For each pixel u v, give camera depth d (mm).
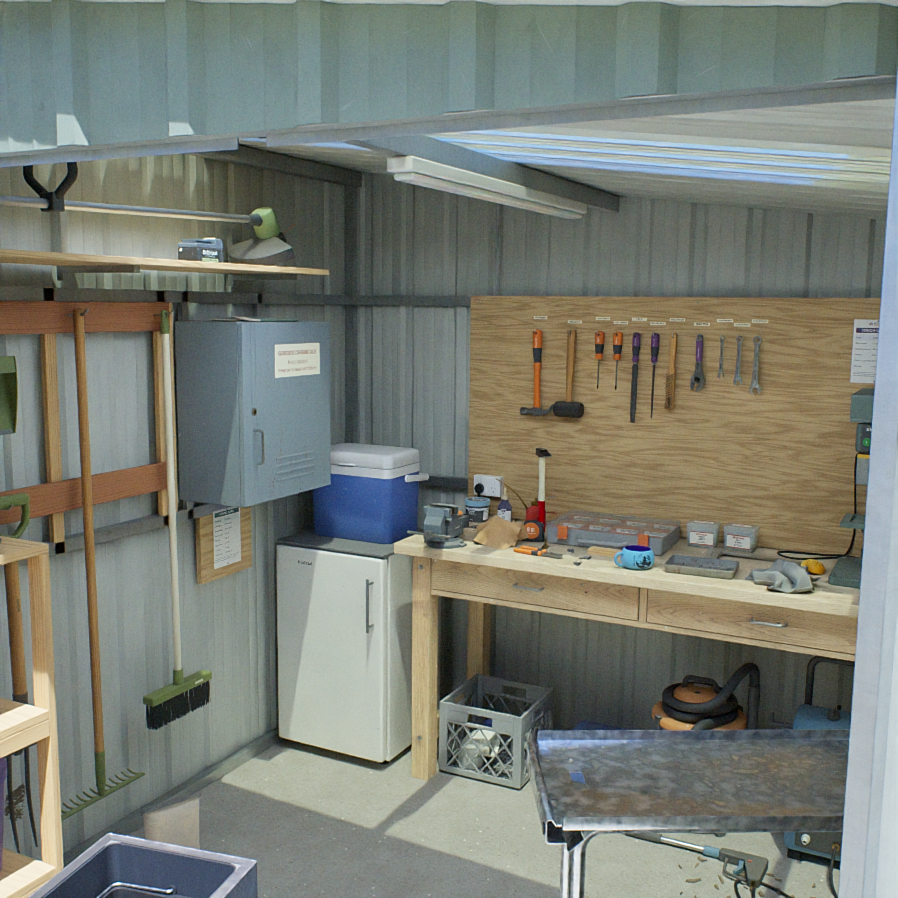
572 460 3907
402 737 3911
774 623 3091
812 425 3483
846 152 1880
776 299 3487
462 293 4095
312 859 3206
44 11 1382
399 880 3094
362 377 4372
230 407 3286
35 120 1413
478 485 4046
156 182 3289
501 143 2497
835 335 3414
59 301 2930
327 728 3882
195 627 3645
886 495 891
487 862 3200
